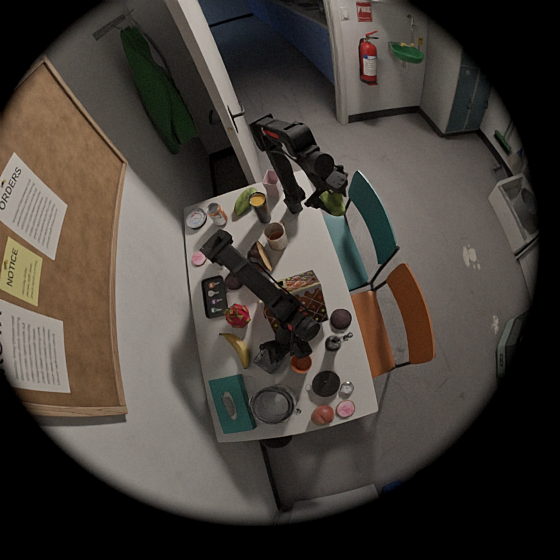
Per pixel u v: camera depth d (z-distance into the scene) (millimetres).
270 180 1184
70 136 522
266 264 971
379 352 1051
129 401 501
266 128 747
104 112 730
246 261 676
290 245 1070
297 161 682
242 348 902
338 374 809
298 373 847
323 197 802
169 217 1142
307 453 1212
